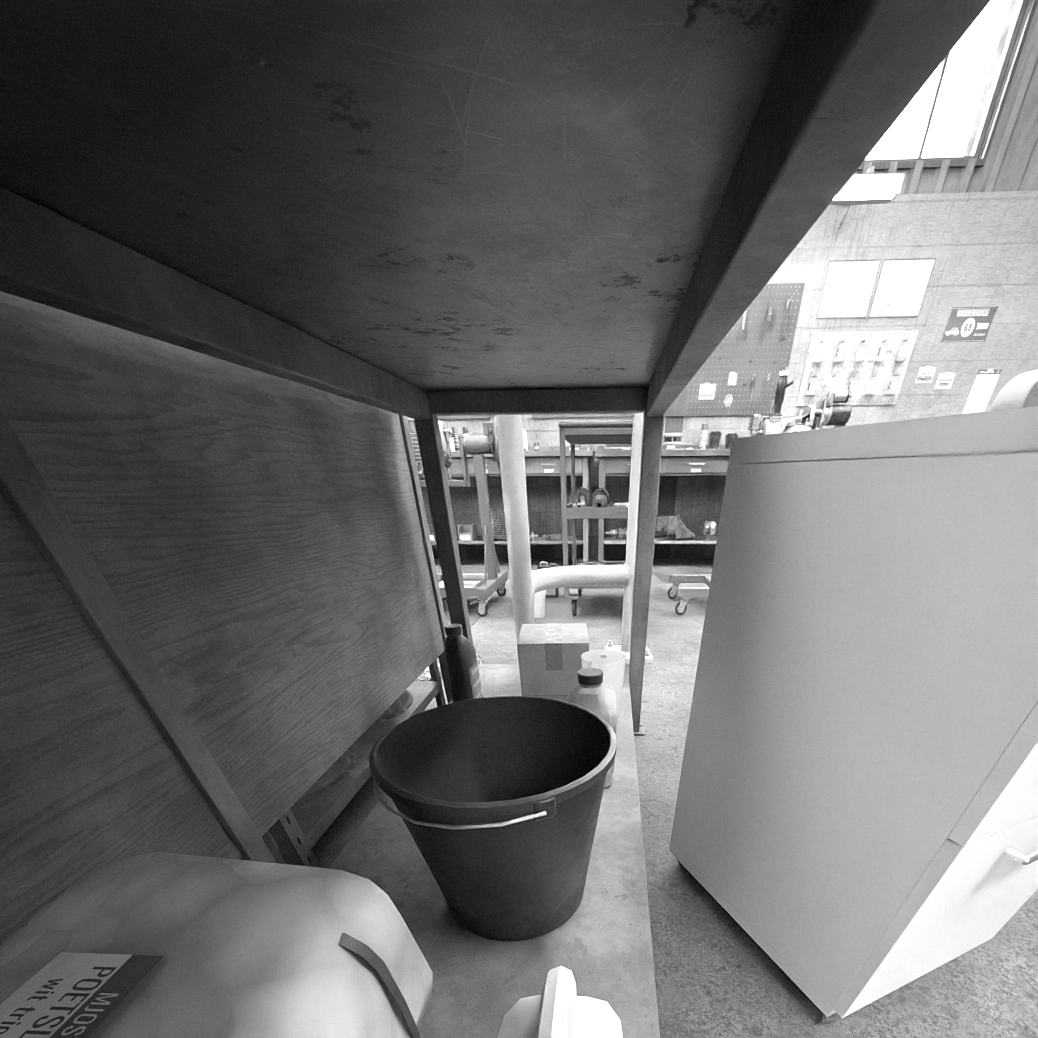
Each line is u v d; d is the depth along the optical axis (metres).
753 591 0.619
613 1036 0.327
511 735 0.650
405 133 0.280
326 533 0.888
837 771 0.577
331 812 1.007
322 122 0.271
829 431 0.473
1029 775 0.426
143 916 0.339
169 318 0.451
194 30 0.216
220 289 0.505
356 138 0.284
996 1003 0.780
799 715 0.606
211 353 0.526
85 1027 0.264
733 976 0.825
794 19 0.209
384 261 0.443
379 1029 0.371
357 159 0.303
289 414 0.778
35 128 0.274
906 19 0.148
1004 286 3.821
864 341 4.023
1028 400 2.276
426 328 0.639
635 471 1.805
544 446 4.584
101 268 0.390
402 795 0.430
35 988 0.285
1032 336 3.992
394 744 0.544
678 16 0.211
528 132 0.280
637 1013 0.523
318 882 0.377
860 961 0.626
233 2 0.203
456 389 1.066
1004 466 0.360
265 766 0.744
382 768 0.503
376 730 1.316
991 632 0.397
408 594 1.259
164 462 0.563
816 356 4.093
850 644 0.515
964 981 0.814
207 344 0.495
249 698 0.707
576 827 0.498
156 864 0.386
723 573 0.660
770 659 0.625
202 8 0.206
